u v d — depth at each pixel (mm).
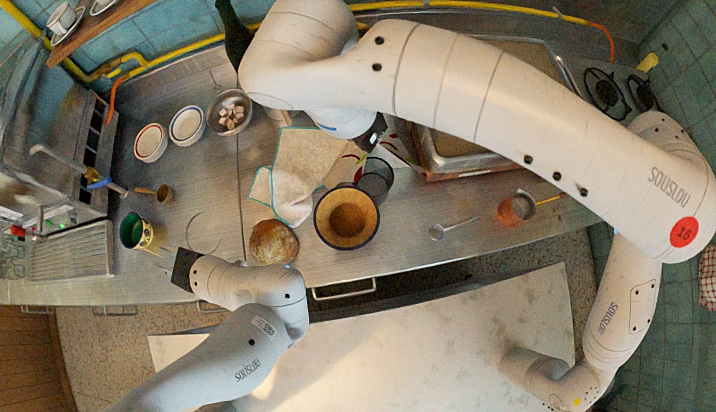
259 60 199
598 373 362
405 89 185
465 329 696
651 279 215
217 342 252
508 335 689
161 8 532
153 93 795
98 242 687
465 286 1333
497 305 707
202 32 674
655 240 144
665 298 908
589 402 348
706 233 114
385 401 660
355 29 236
